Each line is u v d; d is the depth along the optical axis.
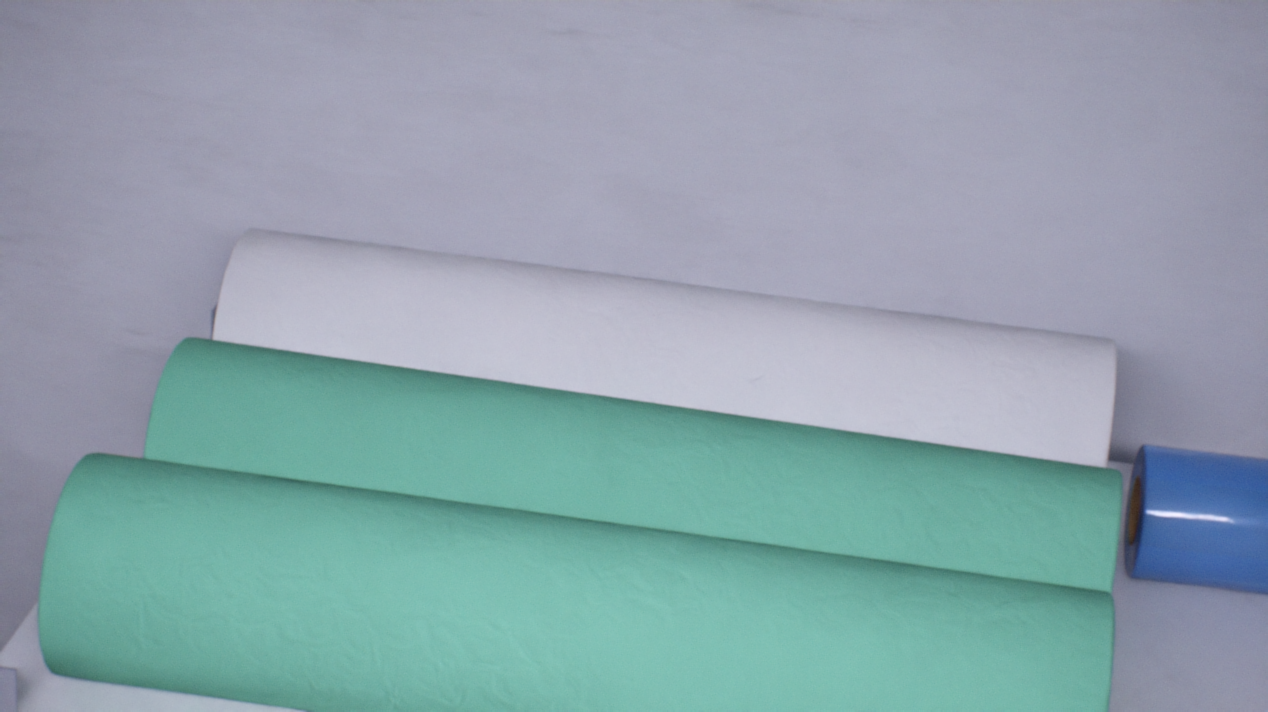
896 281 1.609
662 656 1.223
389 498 1.277
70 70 1.638
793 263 1.615
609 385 1.465
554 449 1.358
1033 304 1.601
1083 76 1.537
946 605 1.230
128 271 1.690
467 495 1.357
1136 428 1.624
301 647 1.242
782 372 1.458
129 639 1.254
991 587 1.244
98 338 1.713
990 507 1.335
